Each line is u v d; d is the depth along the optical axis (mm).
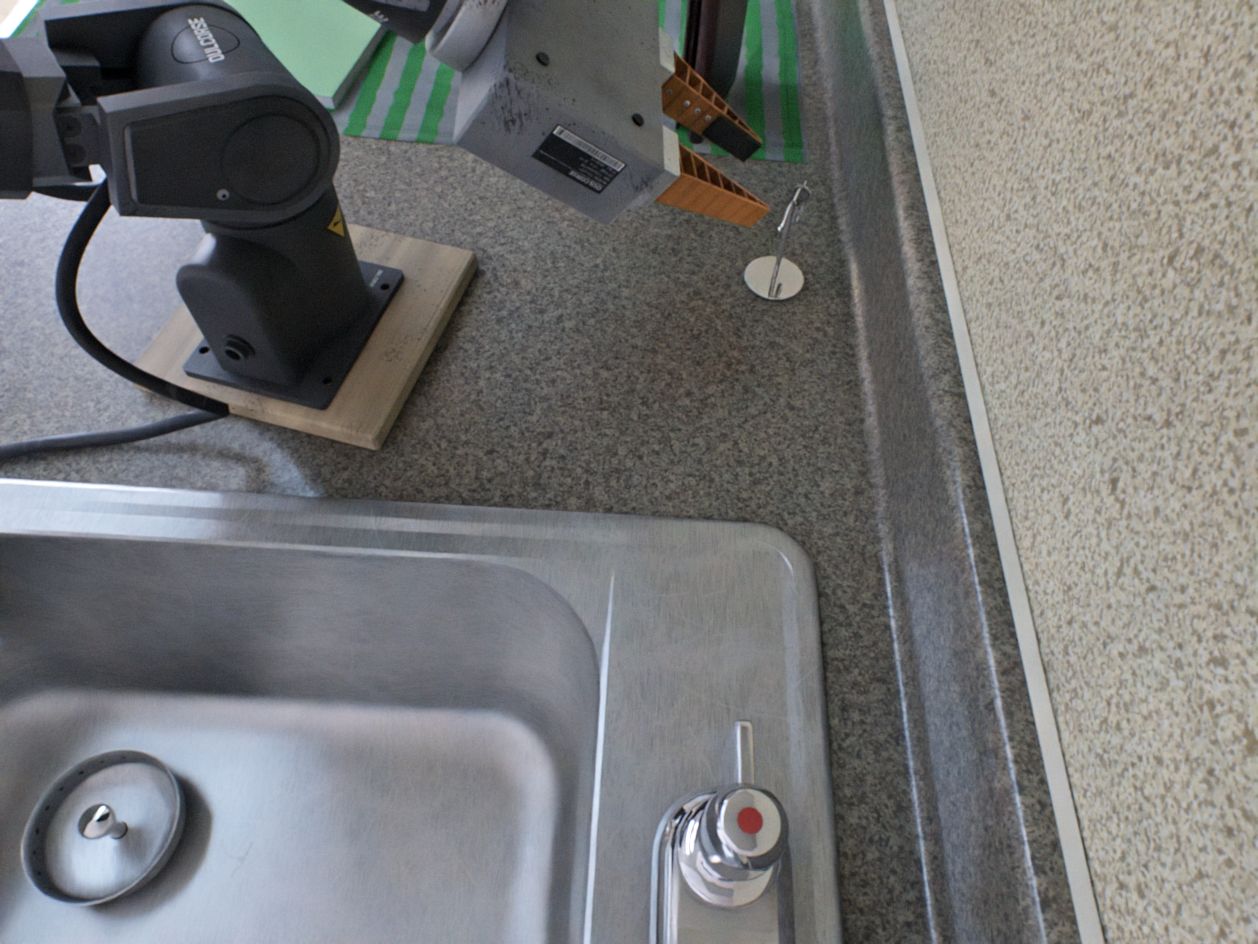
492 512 411
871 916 328
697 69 534
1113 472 265
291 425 438
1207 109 230
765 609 389
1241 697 205
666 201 425
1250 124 213
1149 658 241
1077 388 289
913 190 443
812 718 362
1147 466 247
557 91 351
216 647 488
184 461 430
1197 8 237
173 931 467
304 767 516
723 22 522
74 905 451
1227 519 213
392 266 490
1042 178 323
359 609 442
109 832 468
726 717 362
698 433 449
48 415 443
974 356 378
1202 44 234
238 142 336
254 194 356
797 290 504
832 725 367
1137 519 252
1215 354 221
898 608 395
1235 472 211
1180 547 231
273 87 332
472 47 366
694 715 362
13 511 405
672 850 319
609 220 404
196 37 344
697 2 516
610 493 427
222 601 442
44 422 440
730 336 487
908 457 398
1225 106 223
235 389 439
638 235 530
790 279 509
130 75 366
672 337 485
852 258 520
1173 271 240
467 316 489
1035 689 297
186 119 318
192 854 488
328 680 516
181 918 471
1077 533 283
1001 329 352
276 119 339
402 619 449
